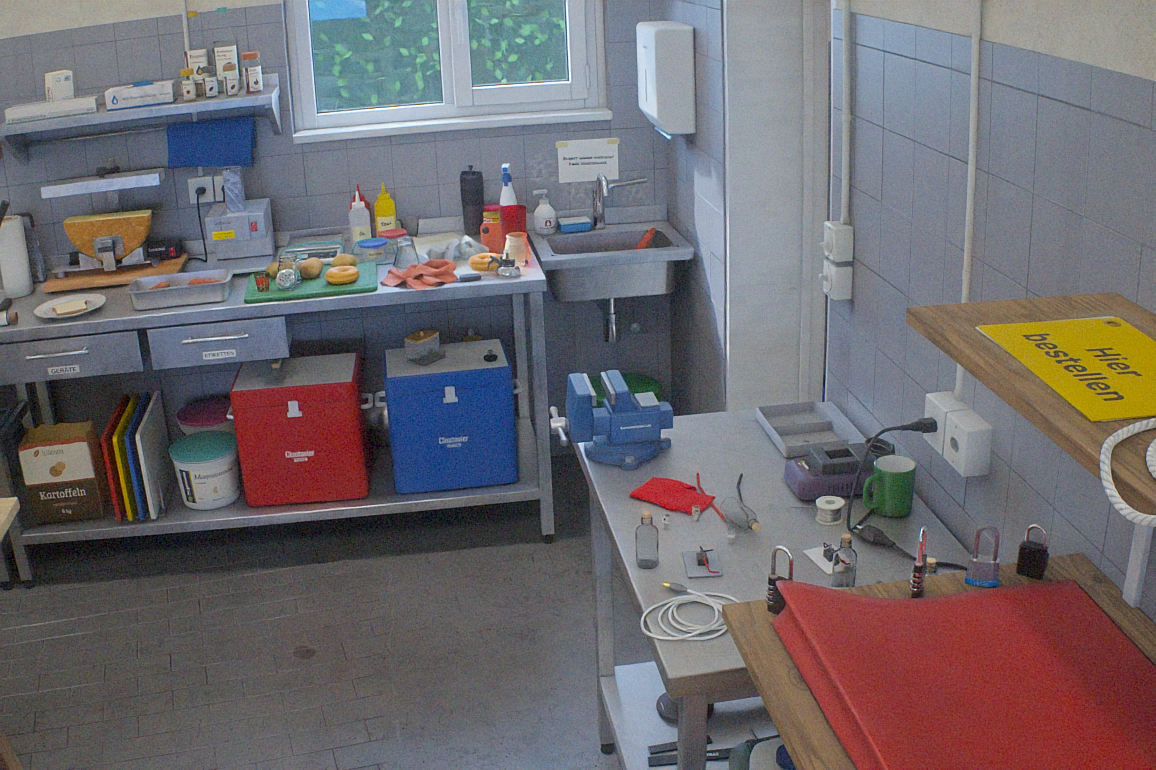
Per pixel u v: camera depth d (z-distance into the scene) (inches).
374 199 165.00
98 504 149.74
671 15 156.63
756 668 58.76
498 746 118.37
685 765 74.69
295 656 134.54
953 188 80.23
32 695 127.12
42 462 146.38
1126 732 50.82
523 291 143.33
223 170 147.99
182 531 149.53
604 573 108.77
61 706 125.27
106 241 149.01
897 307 92.58
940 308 59.37
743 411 107.42
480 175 161.71
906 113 86.51
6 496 144.47
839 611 59.33
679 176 162.30
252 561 155.56
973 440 78.11
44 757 116.65
